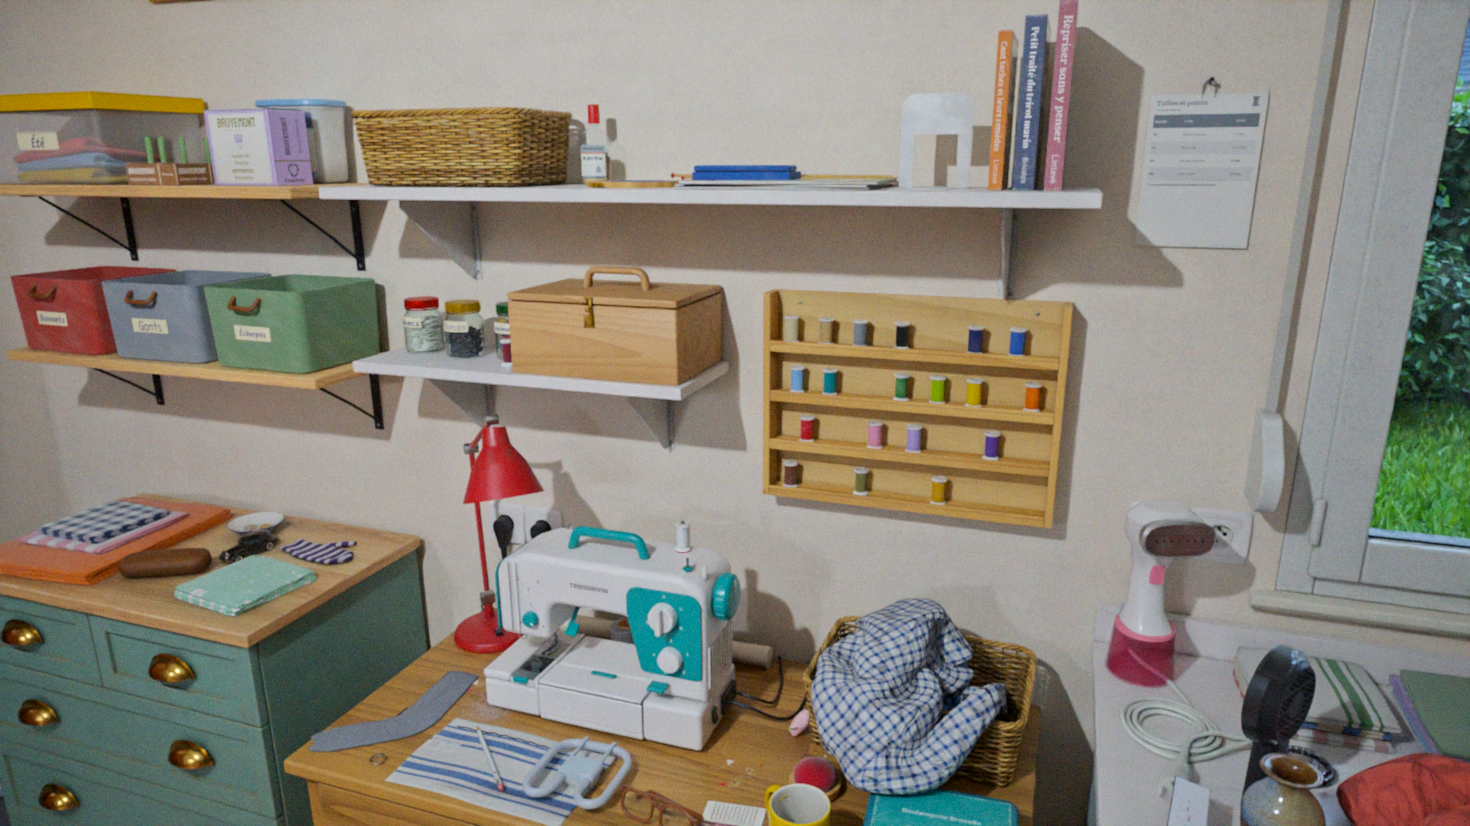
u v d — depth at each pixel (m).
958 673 1.391
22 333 2.228
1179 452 1.407
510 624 1.506
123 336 1.782
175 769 1.728
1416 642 1.364
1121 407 1.419
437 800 1.330
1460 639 1.343
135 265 2.044
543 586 1.468
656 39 1.516
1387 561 1.333
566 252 1.674
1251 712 1.052
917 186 1.363
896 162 1.438
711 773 1.386
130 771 1.765
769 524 1.677
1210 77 1.268
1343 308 1.286
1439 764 1.029
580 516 1.813
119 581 1.732
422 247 1.776
